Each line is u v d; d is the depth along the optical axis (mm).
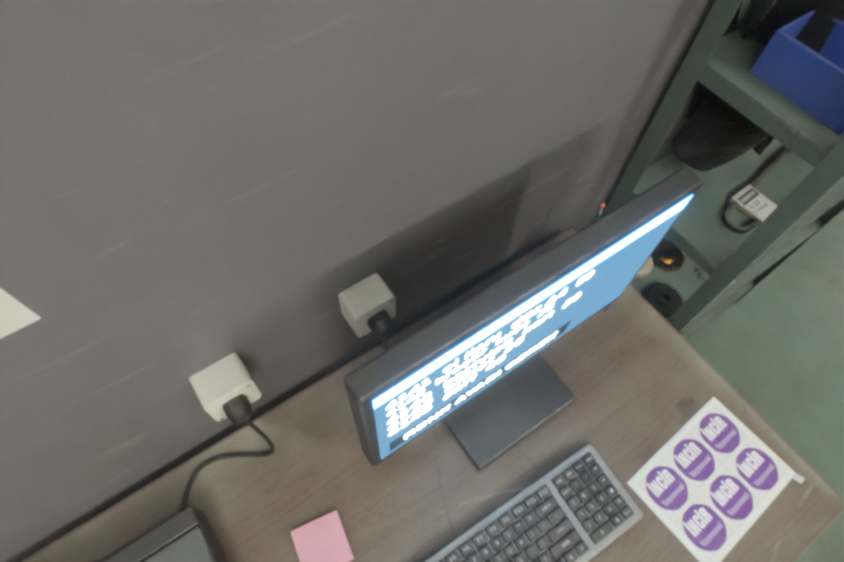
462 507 890
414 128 642
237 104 473
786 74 826
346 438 940
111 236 500
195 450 956
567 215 1177
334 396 976
